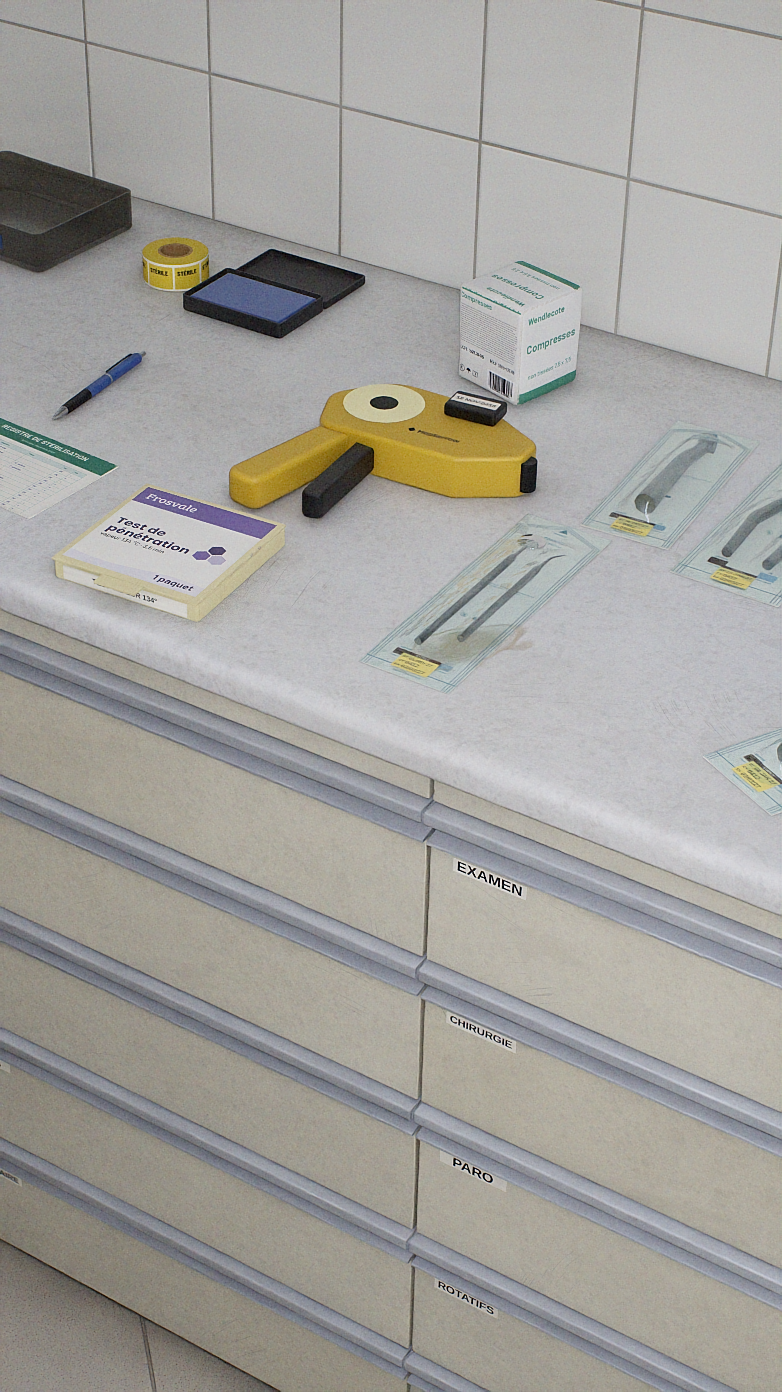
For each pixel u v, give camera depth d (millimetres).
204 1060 1926
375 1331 1980
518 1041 1693
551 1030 1661
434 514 1834
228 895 1787
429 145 2113
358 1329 1987
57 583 1739
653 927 1570
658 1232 1704
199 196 2291
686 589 1749
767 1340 1711
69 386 2001
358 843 1692
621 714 1613
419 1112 1792
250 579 1749
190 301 2117
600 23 1960
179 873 1807
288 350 2065
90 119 2320
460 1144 1803
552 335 1970
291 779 1699
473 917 1664
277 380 2017
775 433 1955
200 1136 1968
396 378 2025
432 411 1895
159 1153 2029
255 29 2157
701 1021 1589
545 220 2084
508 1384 1913
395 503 1847
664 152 1986
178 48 2216
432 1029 1748
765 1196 1639
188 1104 1969
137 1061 1979
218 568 1726
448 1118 1788
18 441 1916
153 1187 2060
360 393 1918
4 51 2338
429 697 1626
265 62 2169
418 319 2122
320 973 1788
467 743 1582
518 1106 1737
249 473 1813
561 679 1647
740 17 1888
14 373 2018
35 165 2391
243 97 2202
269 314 2093
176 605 1699
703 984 1571
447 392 2005
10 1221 2223
